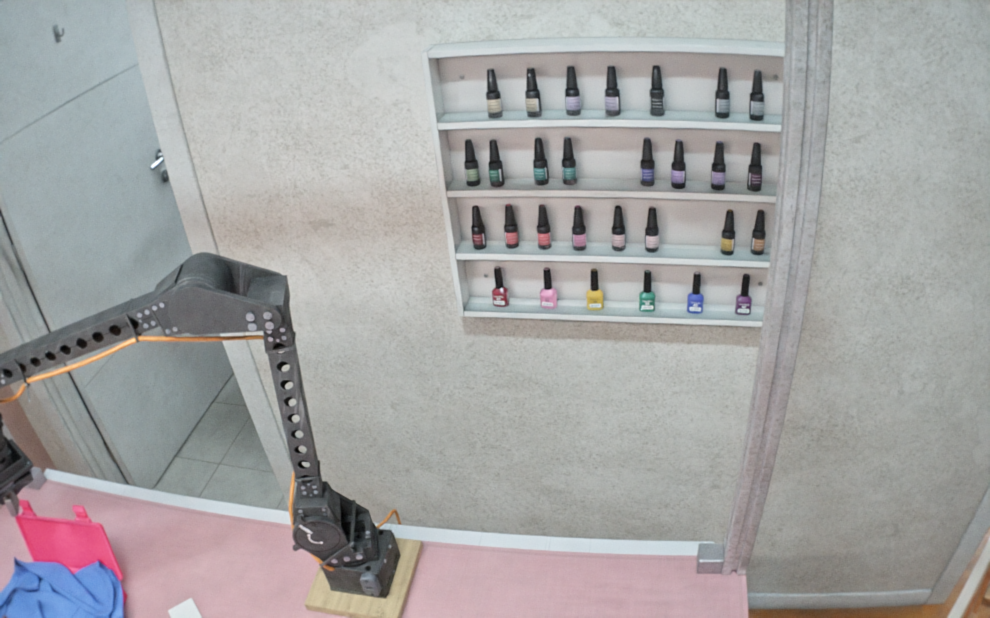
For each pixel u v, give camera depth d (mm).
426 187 1287
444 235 1338
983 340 1196
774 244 727
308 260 1438
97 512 1243
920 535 1535
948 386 1276
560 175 1213
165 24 1185
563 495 1681
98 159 2076
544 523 1756
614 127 1142
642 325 1360
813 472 1483
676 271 1270
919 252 1135
